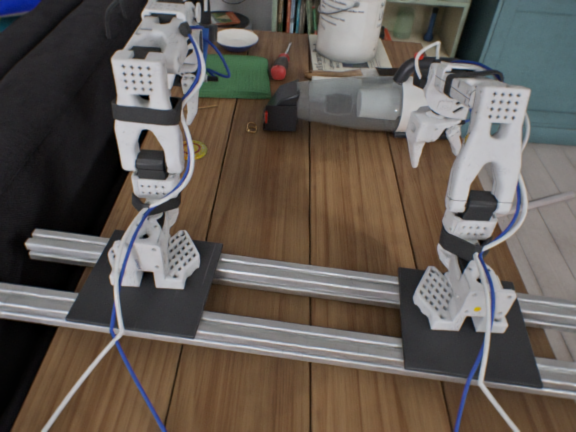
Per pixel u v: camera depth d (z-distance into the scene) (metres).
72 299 0.574
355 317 0.619
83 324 0.572
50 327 0.766
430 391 0.549
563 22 2.035
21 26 1.074
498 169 0.534
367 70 1.103
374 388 0.547
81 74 0.916
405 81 0.890
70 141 0.844
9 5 1.541
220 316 0.570
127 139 0.543
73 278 0.842
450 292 0.591
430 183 0.840
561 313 0.606
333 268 0.637
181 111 0.543
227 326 0.566
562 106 2.287
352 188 0.815
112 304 0.565
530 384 0.523
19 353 0.720
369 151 0.901
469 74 0.591
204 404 0.521
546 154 2.338
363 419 0.520
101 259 0.615
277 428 0.507
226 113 0.969
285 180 0.820
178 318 0.557
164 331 0.543
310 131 0.941
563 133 2.363
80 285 0.628
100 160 0.986
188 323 0.552
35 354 0.730
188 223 0.727
